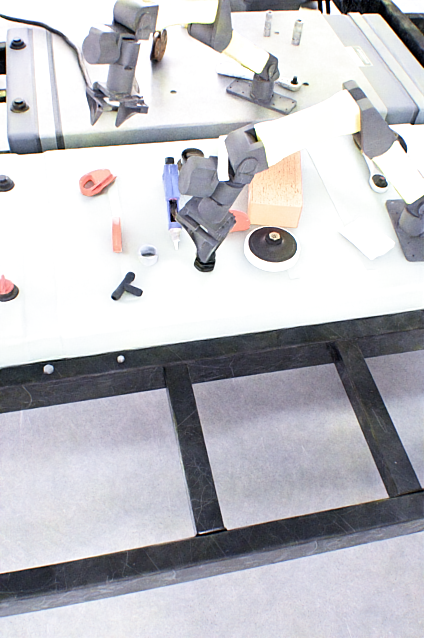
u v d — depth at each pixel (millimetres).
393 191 1531
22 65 1774
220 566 1049
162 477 1623
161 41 1785
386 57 1947
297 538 1051
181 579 1062
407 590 1487
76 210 1411
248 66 1565
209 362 1283
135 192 1464
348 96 1084
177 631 1398
